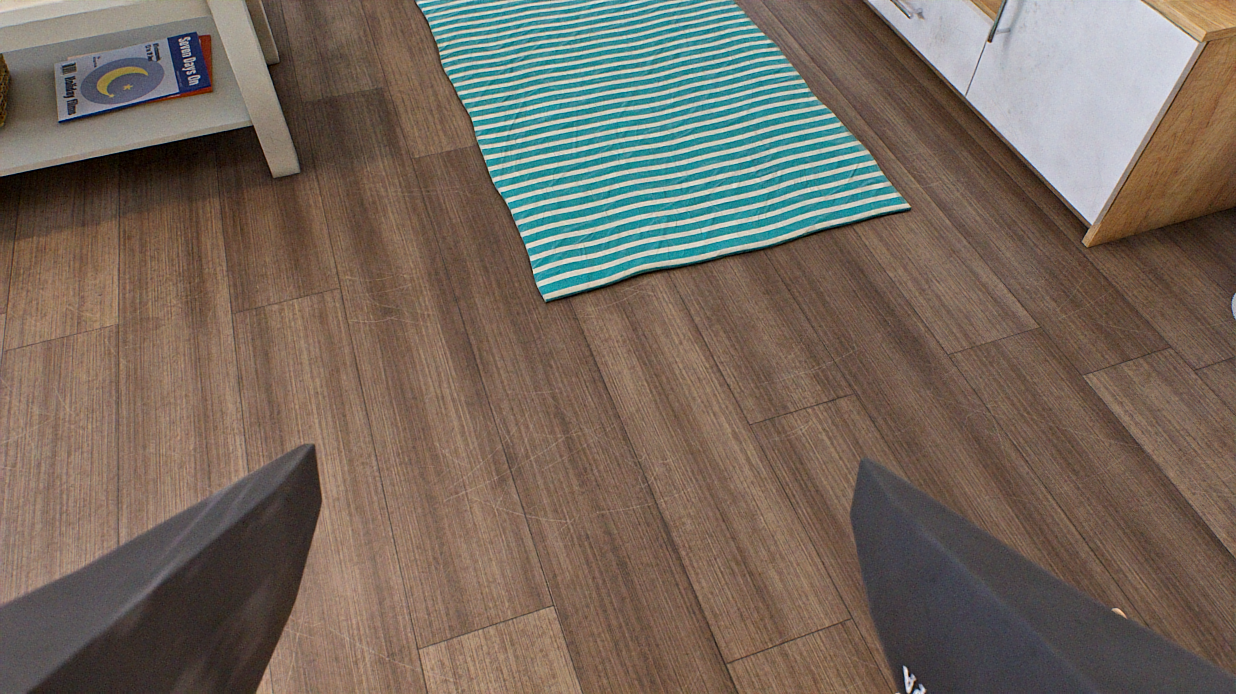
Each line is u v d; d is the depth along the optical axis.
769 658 1.167
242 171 1.780
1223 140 1.535
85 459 1.353
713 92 1.945
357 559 1.253
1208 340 1.517
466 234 1.669
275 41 2.076
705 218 1.689
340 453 1.363
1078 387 1.452
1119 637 0.083
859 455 1.367
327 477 1.336
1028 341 1.513
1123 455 1.369
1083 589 1.230
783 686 1.145
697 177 1.765
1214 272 1.621
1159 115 1.416
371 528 1.284
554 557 1.256
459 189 1.749
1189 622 1.200
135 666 0.083
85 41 1.827
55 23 1.424
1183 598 1.221
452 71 1.981
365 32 2.101
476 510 1.303
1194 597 1.222
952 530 0.103
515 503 1.311
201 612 0.094
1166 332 1.528
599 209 1.704
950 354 1.494
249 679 0.106
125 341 1.500
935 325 1.534
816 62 2.034
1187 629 1.193
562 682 1.146
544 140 1.835
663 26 2.111
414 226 1.682
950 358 1.489
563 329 1.523
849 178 1.761
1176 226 1.698
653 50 2.047
